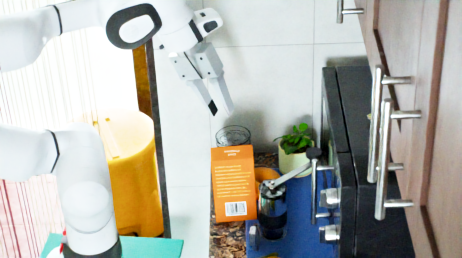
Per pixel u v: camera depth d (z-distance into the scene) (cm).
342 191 176.3
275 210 197.5
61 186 188.1
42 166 195.1
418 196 108.3
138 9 183.1
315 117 226.2
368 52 148.4
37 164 190.0
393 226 181.2
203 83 202.7
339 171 179.8
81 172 187.4
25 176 189.2
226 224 208.3
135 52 369.3
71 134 196.4
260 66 218.0
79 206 186.6
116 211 328.5
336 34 213.4
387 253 185.1
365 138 188.0
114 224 204.7
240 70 218.5
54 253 213.1
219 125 227.3
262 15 210.4
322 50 215.7
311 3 208.9
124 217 330.9
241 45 214.8
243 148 202.2
